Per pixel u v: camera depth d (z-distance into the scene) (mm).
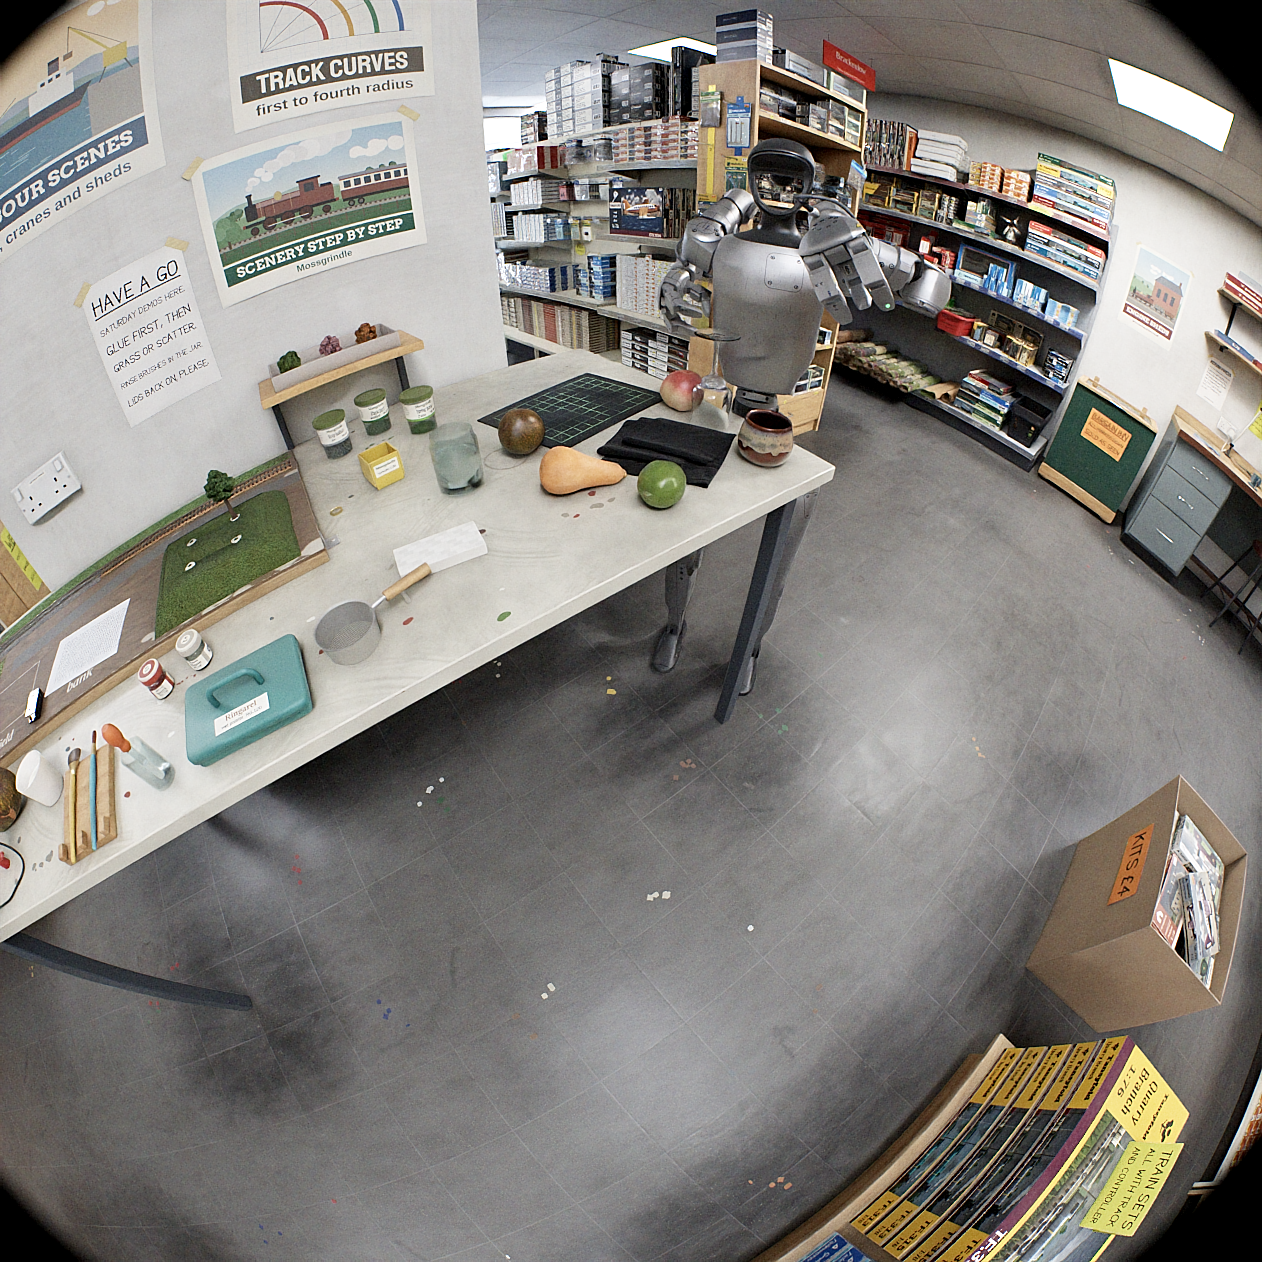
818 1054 749
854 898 988
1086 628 1520
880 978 847
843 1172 534
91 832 307
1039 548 1873
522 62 1956
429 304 858
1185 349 1278
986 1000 747
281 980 836
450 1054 774
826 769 1226
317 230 616
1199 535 1429
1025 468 2396
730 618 1592
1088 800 1044
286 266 628
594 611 1623
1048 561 1809
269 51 295
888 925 930
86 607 532
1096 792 1054
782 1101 685
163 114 268
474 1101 702
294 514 641
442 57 475
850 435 2511
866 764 1226
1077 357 2007
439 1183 550
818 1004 829
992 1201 219
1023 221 1760
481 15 1126
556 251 2872
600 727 1338
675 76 1434
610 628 1573
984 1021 712
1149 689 1281
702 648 1513
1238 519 1348
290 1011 787
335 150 522
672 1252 440
